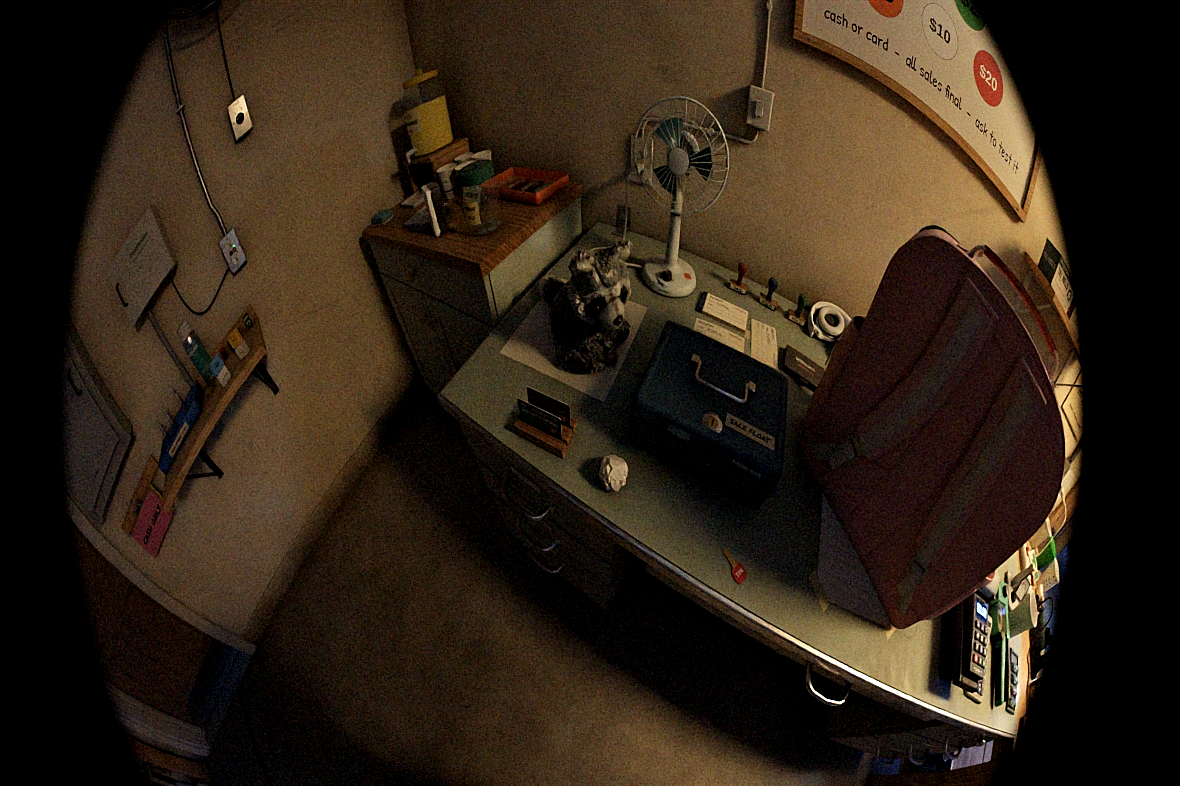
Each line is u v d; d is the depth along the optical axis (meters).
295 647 0.938
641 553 0.437
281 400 0.937
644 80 0.621
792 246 0.640
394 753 0.774
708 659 0.922
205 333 0.554
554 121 0.837
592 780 0.751
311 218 0.838
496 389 0.611
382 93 0.869
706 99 0.566
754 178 0.611
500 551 1.211
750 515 0.433
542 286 0.723
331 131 0.763
